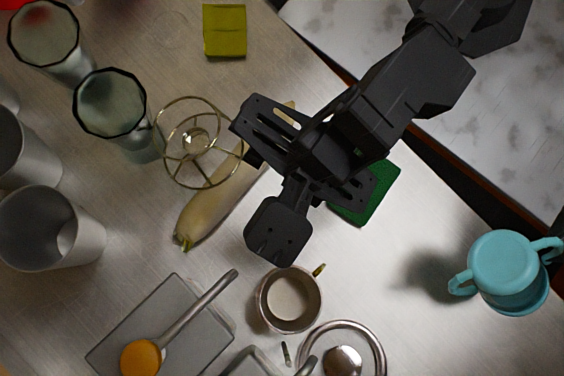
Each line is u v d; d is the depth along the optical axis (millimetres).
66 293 808
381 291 828
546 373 818
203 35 867
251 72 877
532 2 961
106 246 822
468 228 849
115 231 826
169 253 824
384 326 819
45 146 768
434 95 437
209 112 831
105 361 623
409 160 864
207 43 868
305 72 881
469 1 478
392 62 425
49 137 846
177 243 827
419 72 434
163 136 799
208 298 587
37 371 788
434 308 827
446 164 1476
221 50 867
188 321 582
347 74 935
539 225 919
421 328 821
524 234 1453
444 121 918
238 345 806
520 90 932
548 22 956
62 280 811
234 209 839
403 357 813
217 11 877
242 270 824
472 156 910
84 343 798
